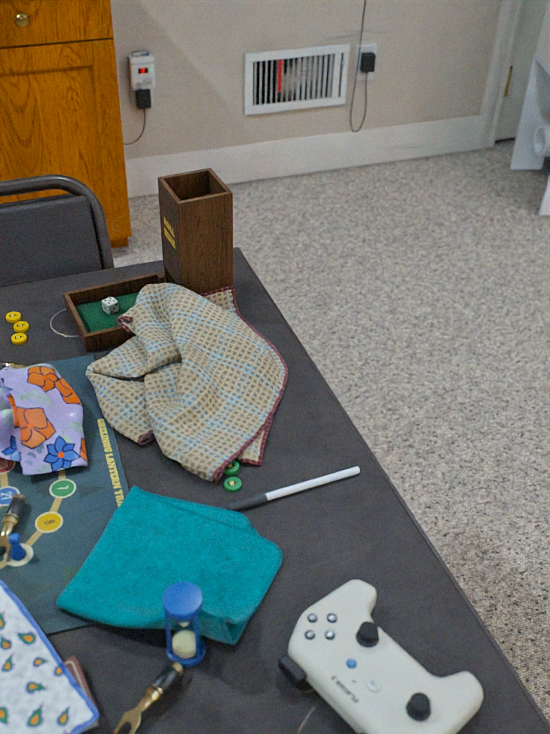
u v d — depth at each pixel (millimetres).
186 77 2642
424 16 2784
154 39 2538
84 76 2148
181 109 2701
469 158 3107
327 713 706
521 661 1551
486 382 2147
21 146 2199
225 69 2669
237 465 911
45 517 852
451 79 2965
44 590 786
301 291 2428
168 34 2543
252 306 1141
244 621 768
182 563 805
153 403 949
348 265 2539
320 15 2664
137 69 2533
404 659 717
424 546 842
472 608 792
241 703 710
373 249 2611
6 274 1231
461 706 687
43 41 2058
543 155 2811
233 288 1110
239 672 732
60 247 1249
